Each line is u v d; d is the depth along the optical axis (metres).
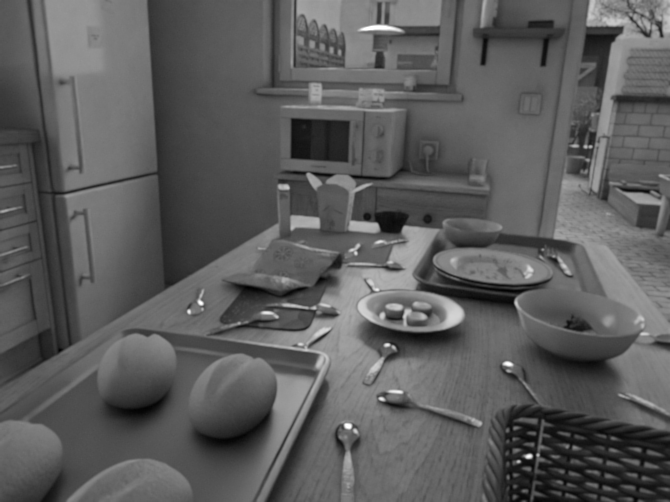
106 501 0.336
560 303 0.728
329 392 0.564
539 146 2.270
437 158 2.395
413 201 2.073
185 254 2.892
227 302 0.794
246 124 2.600
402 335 0.704
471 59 2.251
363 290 0.861
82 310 2.096
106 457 0.452
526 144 2.281
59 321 2.109
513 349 0.675
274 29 2.566
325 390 0.568
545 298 0.728
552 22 2.036
